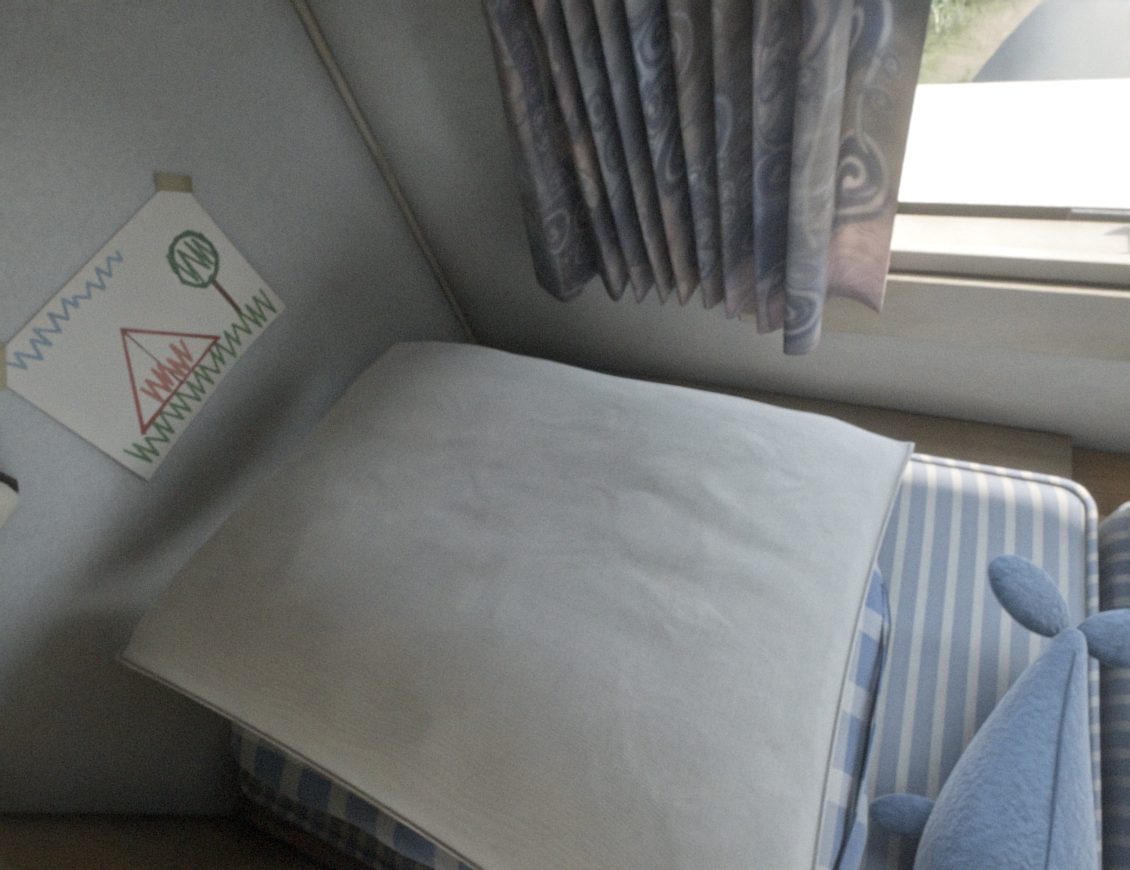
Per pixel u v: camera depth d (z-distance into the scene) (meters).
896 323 0.624
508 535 0.373
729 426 0.407
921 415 0.765
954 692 0.531
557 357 0.951
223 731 0.675
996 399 0.705
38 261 0.435
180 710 0.618
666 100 0.467
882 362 0.718
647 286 0.669
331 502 0.419
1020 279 0.551
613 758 0.284
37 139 0.421
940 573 0.579
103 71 0.449
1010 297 0.553
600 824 0.276
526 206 0.609
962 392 0.714
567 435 0.425
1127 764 0.504
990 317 0.579
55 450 0.468
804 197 0.443
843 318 0.643
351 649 0.349
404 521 0.398
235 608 0.394
